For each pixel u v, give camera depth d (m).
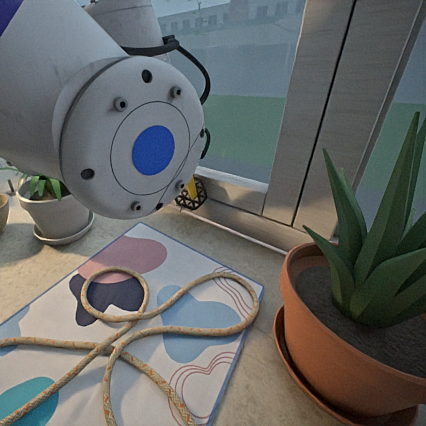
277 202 0.393
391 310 0.187
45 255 0.424
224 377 0.247
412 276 0.172
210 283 0.355
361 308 0.196
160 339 0.284
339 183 0.208
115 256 0.414
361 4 0.255
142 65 0.110
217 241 0.443
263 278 0.363
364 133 0.289
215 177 0.466
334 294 0.218
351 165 0.309
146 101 0.114
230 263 0.393
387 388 0.160
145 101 0.114
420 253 0.139
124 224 0.502
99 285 0.359
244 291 0.341
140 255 0.414
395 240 0.172
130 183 0.125
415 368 0.174
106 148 0.109
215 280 0.360
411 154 0.153
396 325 0.205
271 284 0.352
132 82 0.107
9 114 0.094
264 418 0.218
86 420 0.220
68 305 0.330
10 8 0.081
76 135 0.102
